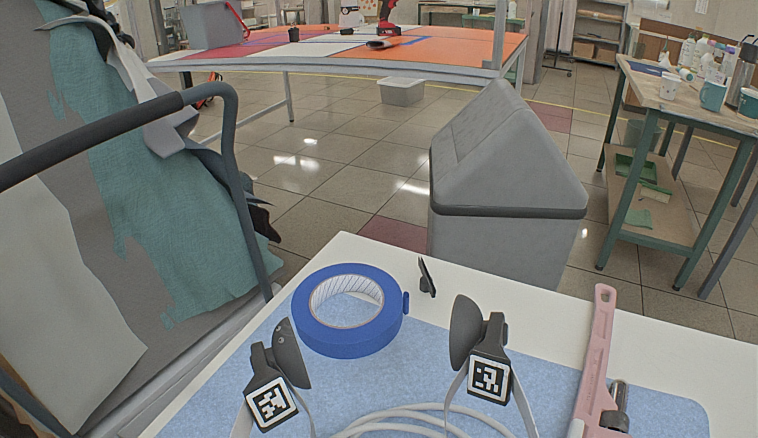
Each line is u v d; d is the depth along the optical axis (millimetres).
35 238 452
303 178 2256
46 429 463
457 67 1147
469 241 890
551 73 4916
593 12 5257
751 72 973
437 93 3809
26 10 391
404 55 1300
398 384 337
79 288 532
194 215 714
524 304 421
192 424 290
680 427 269
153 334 678
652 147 2220
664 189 1584
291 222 1866
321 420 304
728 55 1151
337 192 2109
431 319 407
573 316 401
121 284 615
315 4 4924
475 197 818
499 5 989
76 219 530
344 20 2260
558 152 748
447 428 293
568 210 815
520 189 798
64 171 501
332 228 1821
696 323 1231
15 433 553
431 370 349
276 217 1905
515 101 777
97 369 544
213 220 760
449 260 929
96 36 608
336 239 530
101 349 563
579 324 391
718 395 290
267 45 1710
